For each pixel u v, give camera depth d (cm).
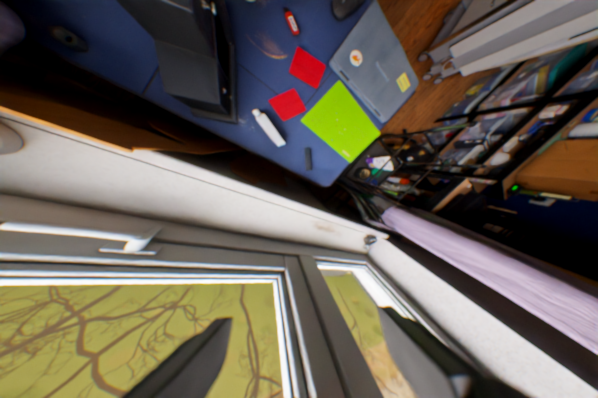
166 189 26.8
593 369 34.5
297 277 33.0
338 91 44.4
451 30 105.8
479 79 152.8
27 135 18.5
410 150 112.6
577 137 99.9
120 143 19.6
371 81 44.8
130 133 24.4
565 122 84.8
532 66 122.0
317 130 47.8
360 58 40.6
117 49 27.0
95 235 18.6
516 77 127.6
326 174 58.0
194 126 87.7
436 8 104.8
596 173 71.4
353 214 94.2
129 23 26.2
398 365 5.1
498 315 39.1
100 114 33.3
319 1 33.7
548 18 68.9
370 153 86.3
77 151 20.7
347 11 34.6
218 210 32.4
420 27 107.1
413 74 48.7
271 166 100.7
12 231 17.2
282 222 40.8
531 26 73.2
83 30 24.9
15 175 19.7
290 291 28.8
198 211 30.9
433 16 106.7
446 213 72.3
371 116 52.9
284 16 32.8
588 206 88.4
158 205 27.6
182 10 16.4
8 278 14.9
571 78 94.3
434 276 47.0
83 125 19.0
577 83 94.4
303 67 38.0
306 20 34.4
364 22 37.0
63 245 18.2
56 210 21.2
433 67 115.2
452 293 42.2
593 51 94.1
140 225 25.6
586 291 28.2
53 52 25.0
